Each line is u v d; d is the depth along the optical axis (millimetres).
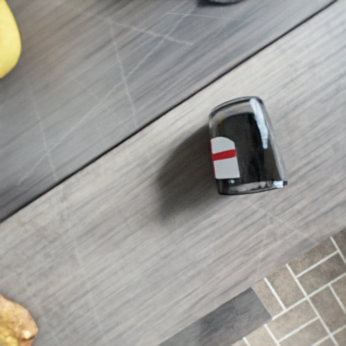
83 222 171
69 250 173
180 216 173
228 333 530
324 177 175
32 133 162
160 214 173
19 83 158
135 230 173
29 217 169
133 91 162
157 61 160
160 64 160
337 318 1041
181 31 158
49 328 180
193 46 160
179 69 161
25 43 155
